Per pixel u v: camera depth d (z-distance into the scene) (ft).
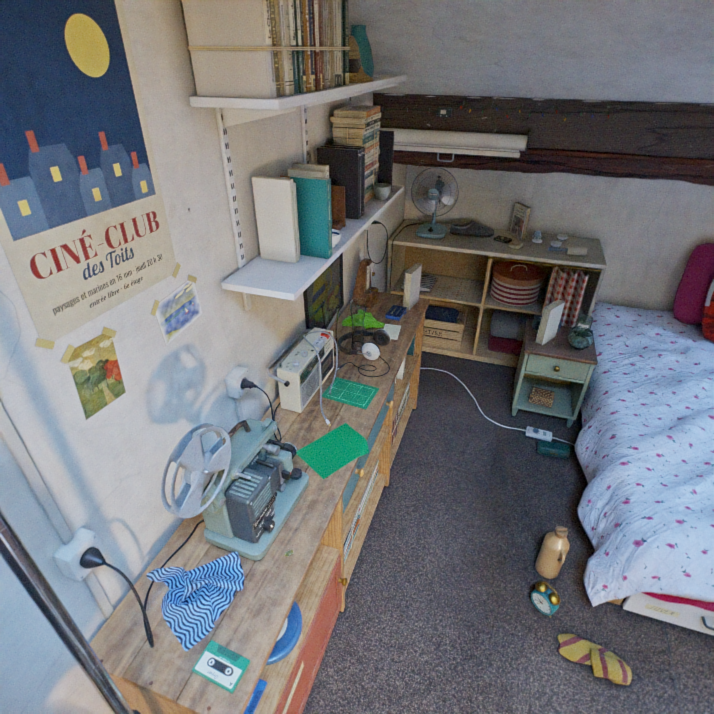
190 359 3.876
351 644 5.476
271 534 3.846
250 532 3.594
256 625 3.376
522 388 9.143
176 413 3.826
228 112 3.606
